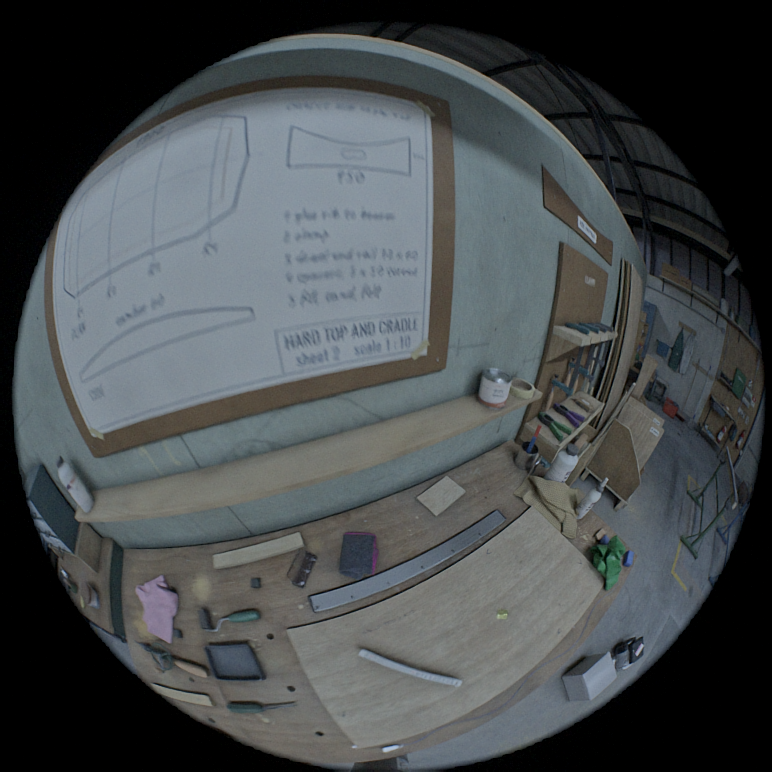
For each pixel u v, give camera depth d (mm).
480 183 361
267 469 427
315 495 604
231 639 256
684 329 1646
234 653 220
